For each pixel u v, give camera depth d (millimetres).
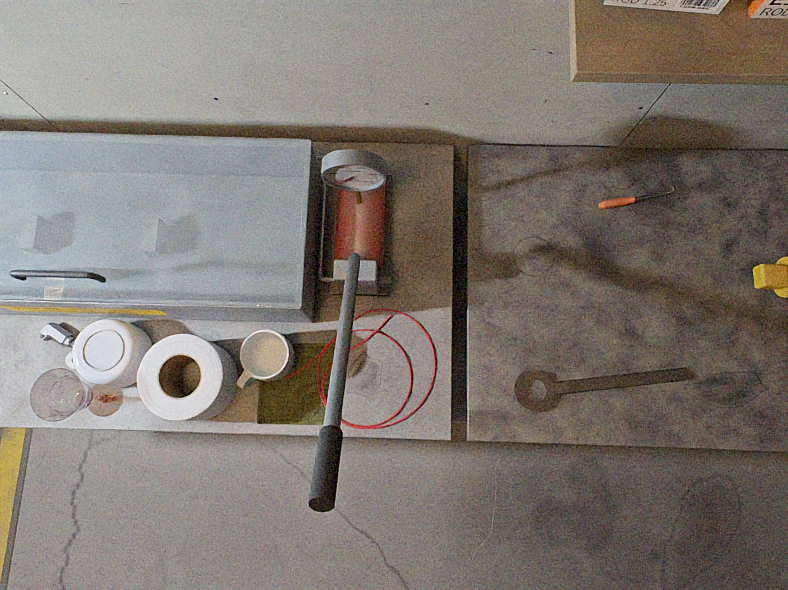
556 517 1888
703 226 1190
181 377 1138
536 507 1895
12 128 1259
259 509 1904
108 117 1198
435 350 1144
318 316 1161
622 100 1077
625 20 658
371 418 1118
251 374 1060
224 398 1076
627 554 1862
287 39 933
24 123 1236
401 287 1171
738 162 1219
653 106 1094
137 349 1087
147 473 1932
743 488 1900
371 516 1895
